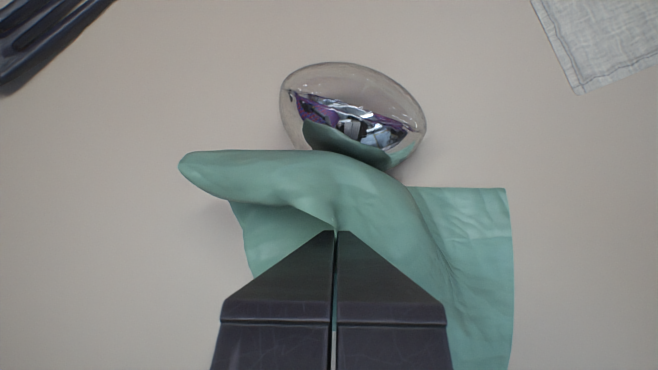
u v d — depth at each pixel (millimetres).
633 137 264
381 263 135
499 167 263
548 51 270
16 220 261
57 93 269
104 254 258
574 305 254
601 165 263
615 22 271
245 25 273
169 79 269
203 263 257
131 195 262
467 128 265
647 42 270
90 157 264
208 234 259
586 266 256
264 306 99
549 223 259
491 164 263
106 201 262
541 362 251
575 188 261
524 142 264
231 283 256
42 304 255
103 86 269
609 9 272
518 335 252
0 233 260
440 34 272
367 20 273
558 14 272
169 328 254
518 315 254
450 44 271
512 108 267
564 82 268
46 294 256
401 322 96
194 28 273
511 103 267
